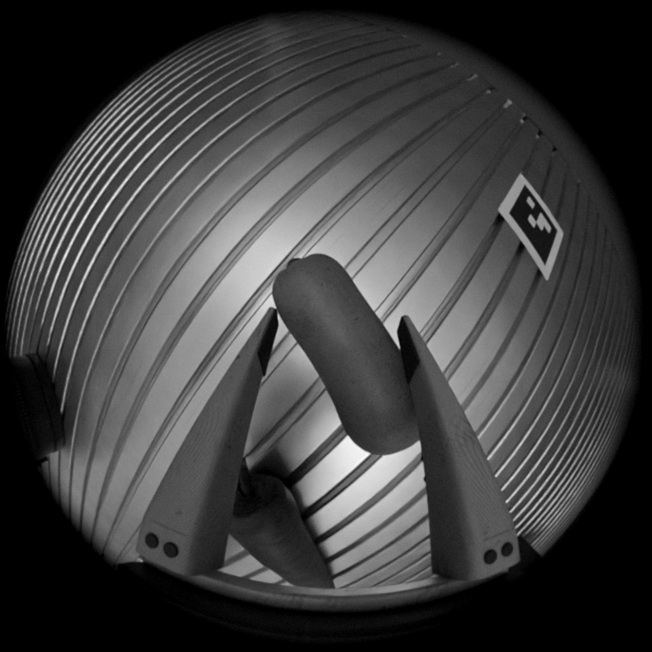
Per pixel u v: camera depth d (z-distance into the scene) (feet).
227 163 0.518
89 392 0.501
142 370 0.509
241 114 0.499
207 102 0.494
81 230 0.485
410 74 0.511
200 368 0.525
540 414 0.554
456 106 0.520
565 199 0.545
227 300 0.514
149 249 0.507
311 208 0.515
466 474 0.165
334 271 0.387
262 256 0.514
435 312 0.533
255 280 0.515
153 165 0.493
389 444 0.345
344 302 0.373
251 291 0.515
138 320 0.507
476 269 0.535
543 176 0.538
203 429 0.201
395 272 0.525
